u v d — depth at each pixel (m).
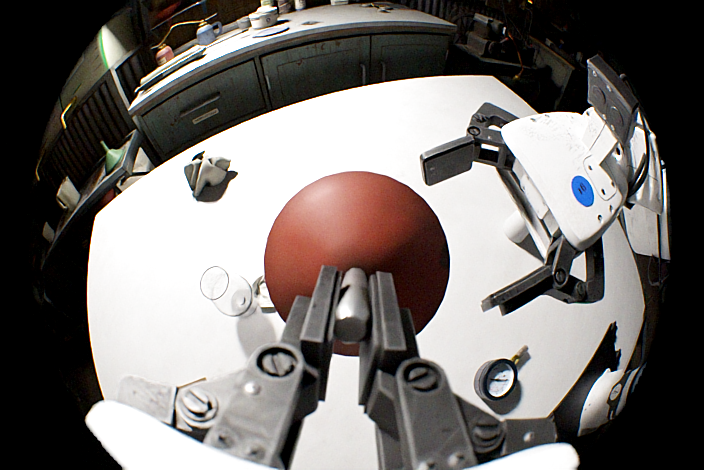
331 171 0.548
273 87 0.794
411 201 0.153
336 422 0.317
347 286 0.088
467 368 0.349
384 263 0.129
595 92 0.062
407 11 0.849
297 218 0.152
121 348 0.343
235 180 0.548
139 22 0.475
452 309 0.400
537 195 0.125
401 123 0.629
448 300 0.408
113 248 0.469
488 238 0.462
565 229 0.100
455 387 0.335
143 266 0.445
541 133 0.118
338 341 0.153
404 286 0.134
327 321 0.062
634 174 0.071
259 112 0.873
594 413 0.161
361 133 0.609
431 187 0.523
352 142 0.592
